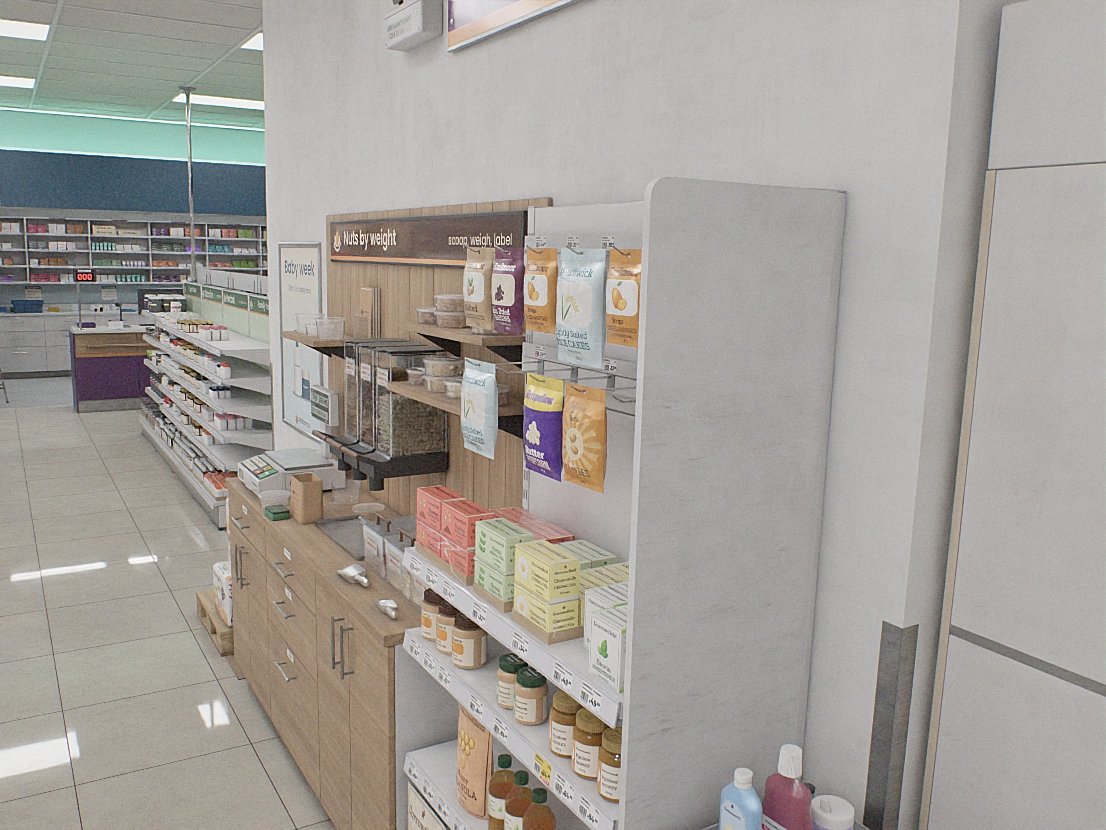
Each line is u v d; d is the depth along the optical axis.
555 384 1.858
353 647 2.512
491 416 2.098
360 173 3.489
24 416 9.853
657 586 1.425
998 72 1.360
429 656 2.131
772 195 1.422
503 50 2.489
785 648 1.602
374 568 2.716
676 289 1.353
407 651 2.230
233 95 8.881
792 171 1.632
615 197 2.094
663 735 1.482
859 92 1.495
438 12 2.778
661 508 1.404
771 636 1.578
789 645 1.606
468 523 1.955
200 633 4.417
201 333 6.487
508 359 2.382
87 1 5.539
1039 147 1.315
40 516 6.241
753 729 1.592
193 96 8.949
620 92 2.051
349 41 3.500
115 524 6.110
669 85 1.905
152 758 3.318
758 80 1.687
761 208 1.414
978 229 1.434
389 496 3.406
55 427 9.301
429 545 2.134
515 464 2.554
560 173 2.286
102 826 2.915
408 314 3.136
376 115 3.311
